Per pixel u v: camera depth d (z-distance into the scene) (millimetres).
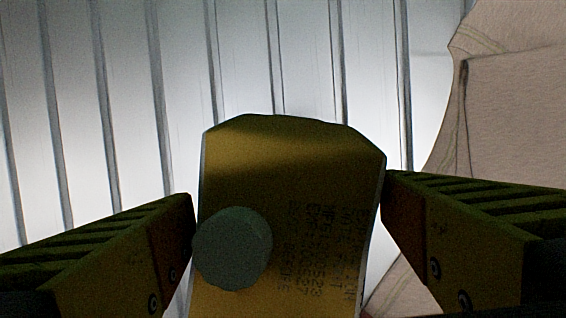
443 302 69
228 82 281
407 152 285
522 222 50
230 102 283
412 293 280
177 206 97
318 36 270
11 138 315
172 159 293
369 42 267
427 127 270
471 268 56
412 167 275
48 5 289
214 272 86
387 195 100
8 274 55
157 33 295
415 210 78
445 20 260
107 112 304
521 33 253
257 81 279
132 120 292
